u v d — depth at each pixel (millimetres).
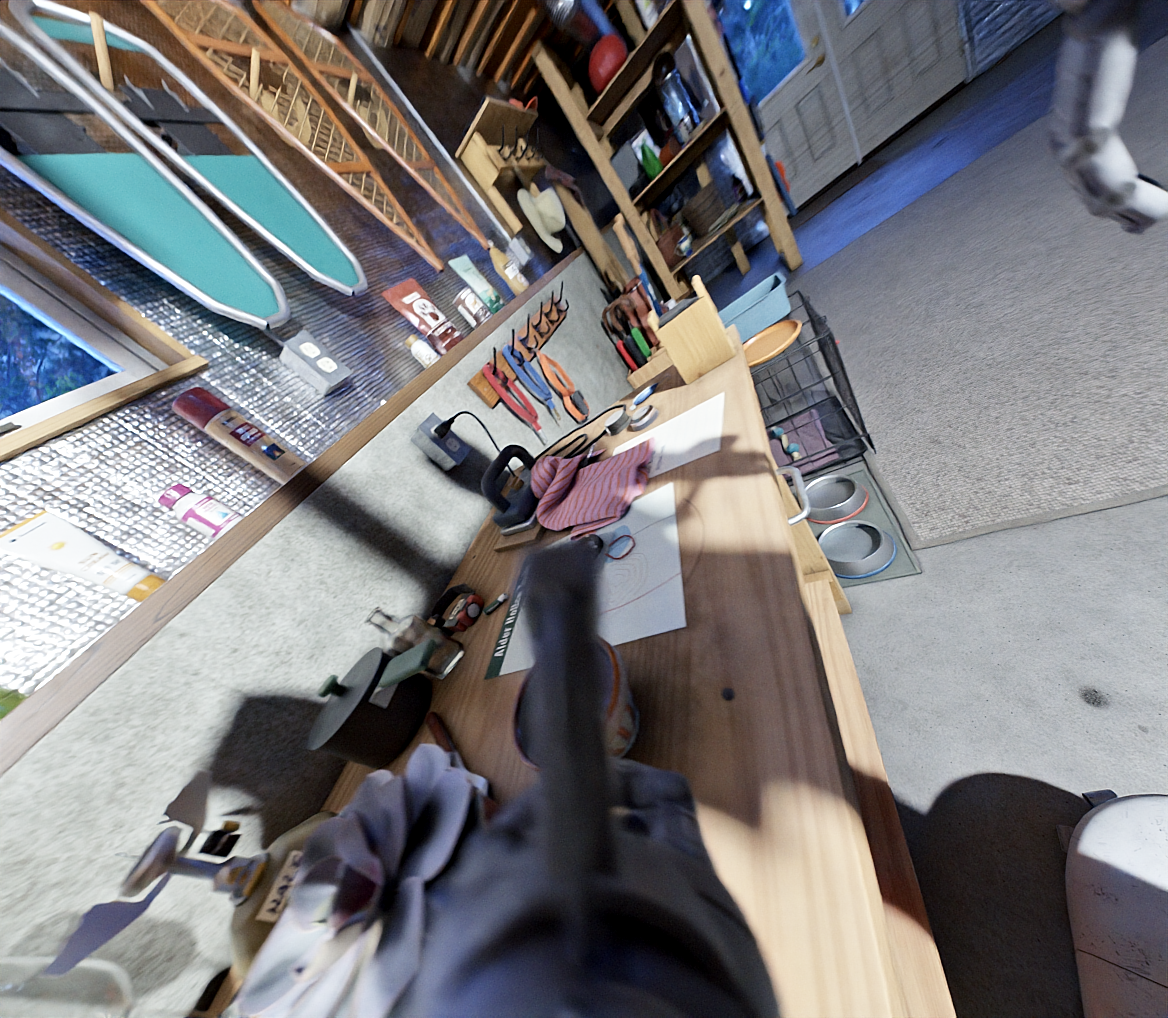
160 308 619
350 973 144
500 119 1598
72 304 576
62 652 438
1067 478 850
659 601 313
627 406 701
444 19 1599
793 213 2620
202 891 391
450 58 1876
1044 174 1575
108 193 552
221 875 276
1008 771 646
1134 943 365
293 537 564
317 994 146
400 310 957
